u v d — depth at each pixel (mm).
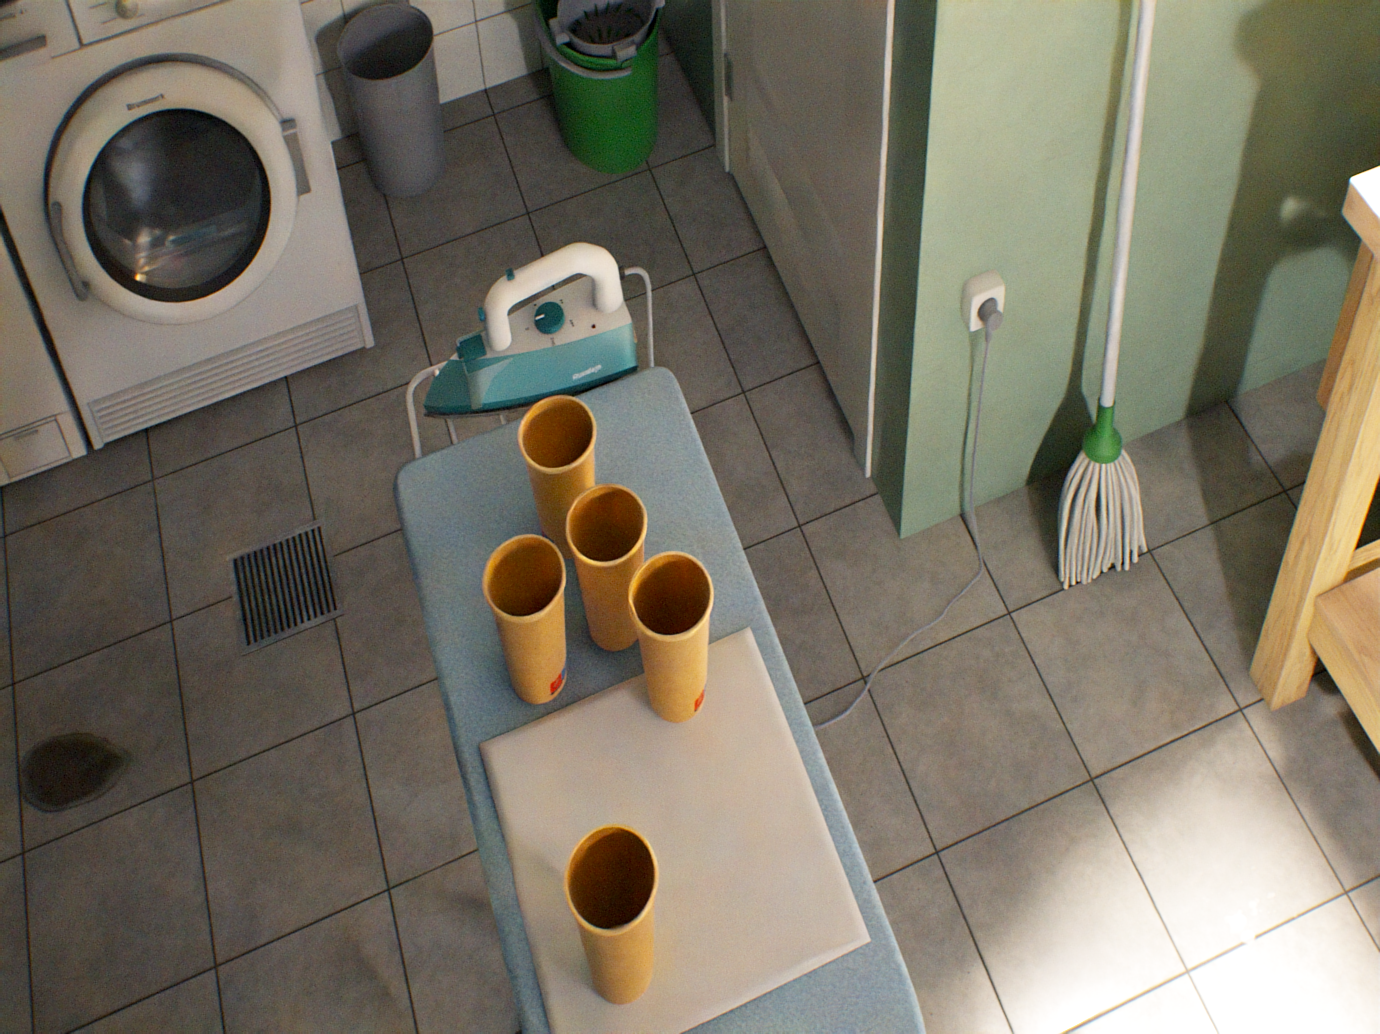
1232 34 2479
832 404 3109
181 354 3071
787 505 2978
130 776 2736
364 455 3106
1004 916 2504
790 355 3187
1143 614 2800
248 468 3105
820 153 2874
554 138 3595
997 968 2458
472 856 2614
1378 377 2197
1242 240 2789
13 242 2878
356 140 3630
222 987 2513
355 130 3636
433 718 2765
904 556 2898
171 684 2836
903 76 2400
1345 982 2415
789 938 1526
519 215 3462
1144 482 2960
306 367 3220
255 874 2619
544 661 1642
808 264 3113
